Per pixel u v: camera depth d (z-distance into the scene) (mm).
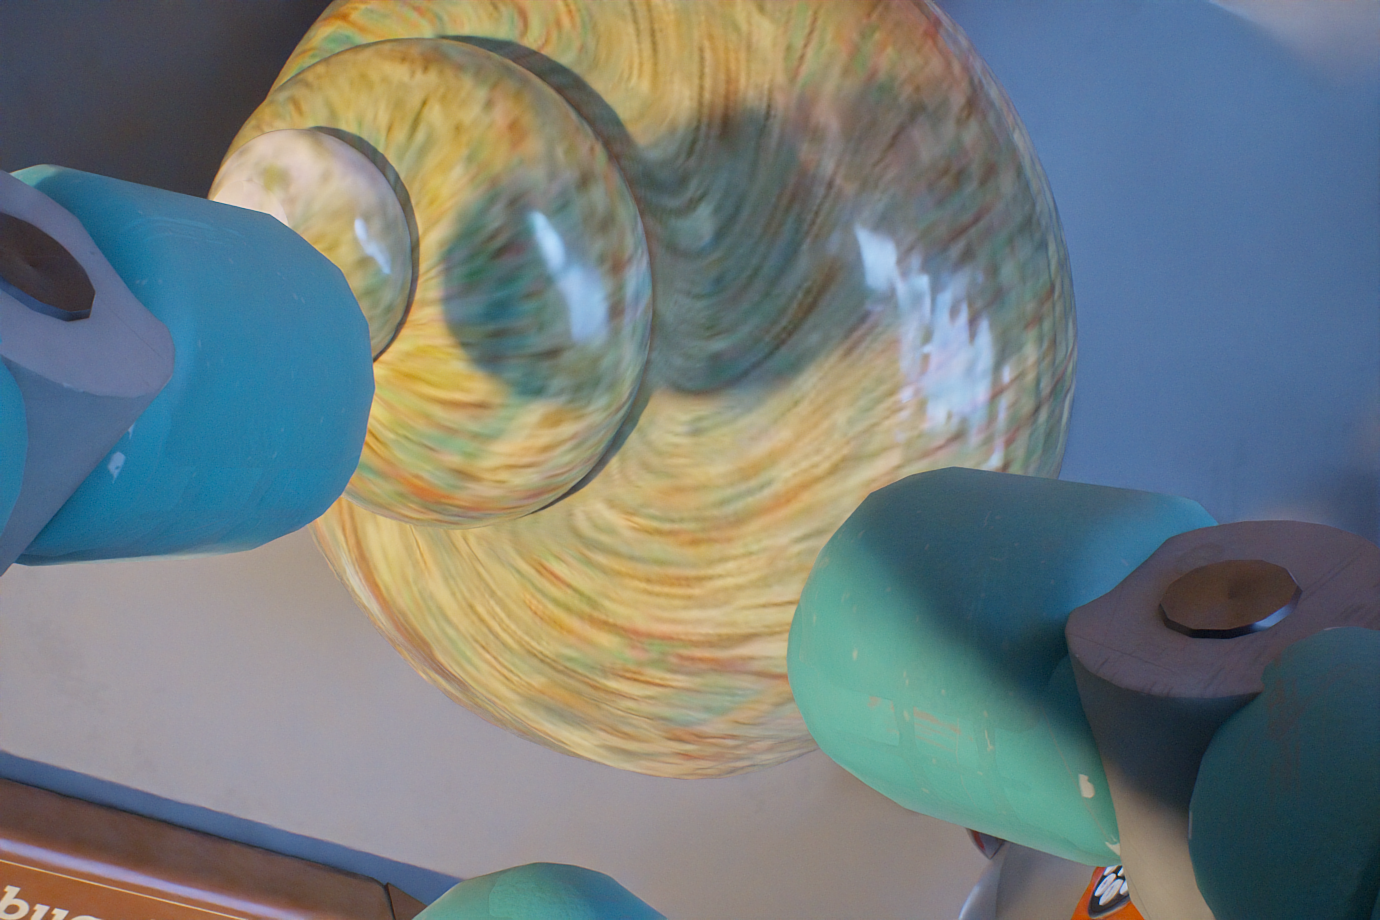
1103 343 278
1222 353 288
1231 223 271
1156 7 243
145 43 204
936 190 174
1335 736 90
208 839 280
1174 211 266
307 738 279
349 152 156
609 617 191
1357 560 104
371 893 296
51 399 92
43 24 199
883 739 119
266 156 156
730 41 171
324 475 120
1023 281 180
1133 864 108
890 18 178
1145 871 107
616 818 313
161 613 255
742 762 211
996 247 177
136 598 252
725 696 194
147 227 106
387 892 300
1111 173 258
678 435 177
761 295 171
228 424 109
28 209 102
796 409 174
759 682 192
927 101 175
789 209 170
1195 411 294
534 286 160
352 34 181
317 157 155
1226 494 309
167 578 252
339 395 119
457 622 206
